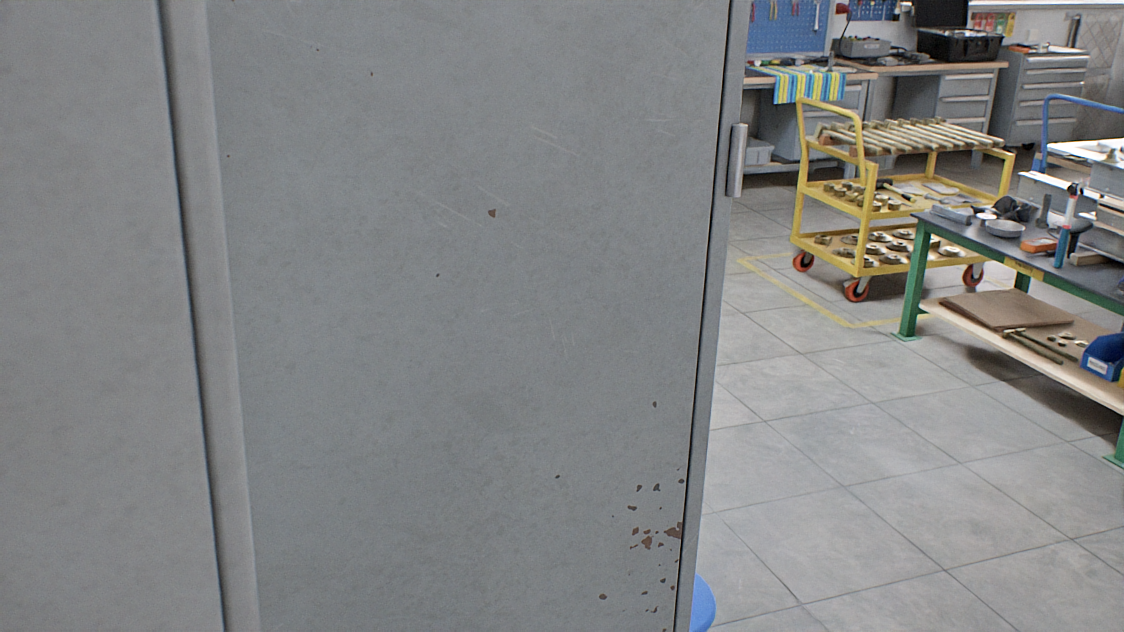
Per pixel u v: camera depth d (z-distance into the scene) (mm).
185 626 308
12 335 261
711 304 771
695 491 831
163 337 275
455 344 704
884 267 5143
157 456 286
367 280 664
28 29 238
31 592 287
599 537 810
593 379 755
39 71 242
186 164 267
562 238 704
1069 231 3945
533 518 780
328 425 691
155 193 261
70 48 243
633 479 801
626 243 724
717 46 695
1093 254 4027
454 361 708
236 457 301
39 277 258
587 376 752
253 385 662
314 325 662
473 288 693
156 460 286
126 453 282
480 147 660
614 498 801
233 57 587
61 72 244
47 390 269
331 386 681
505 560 784
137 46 248
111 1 242
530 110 663
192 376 282
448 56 632
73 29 242
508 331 715
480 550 773
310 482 701
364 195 644
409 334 688
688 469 823
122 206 259
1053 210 4573
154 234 265
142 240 264
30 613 289
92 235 259
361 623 757
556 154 681
